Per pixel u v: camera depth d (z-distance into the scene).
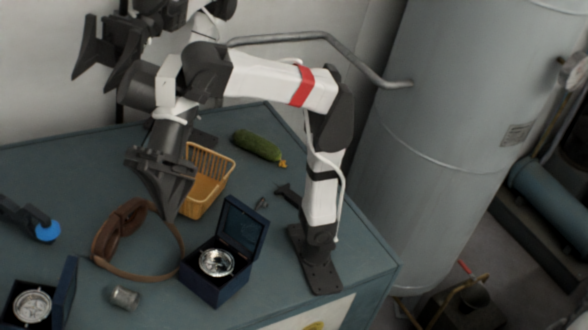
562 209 2.718
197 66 0.770
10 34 1.165
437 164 1.561
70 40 1.262
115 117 1.487
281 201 1.332
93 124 1.462
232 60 0.803
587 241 2.597
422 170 1.594
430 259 1.814
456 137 1.493
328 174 1.005
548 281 2.751
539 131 3.002
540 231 2.860
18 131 1.345
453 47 1.366
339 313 1.254
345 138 0.927
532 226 2.879
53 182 1.218
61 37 1.244
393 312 2.405
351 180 1.882
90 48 0.952
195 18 1.302
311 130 0.948
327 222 1.086
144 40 1.001
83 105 1.405
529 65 1.330
